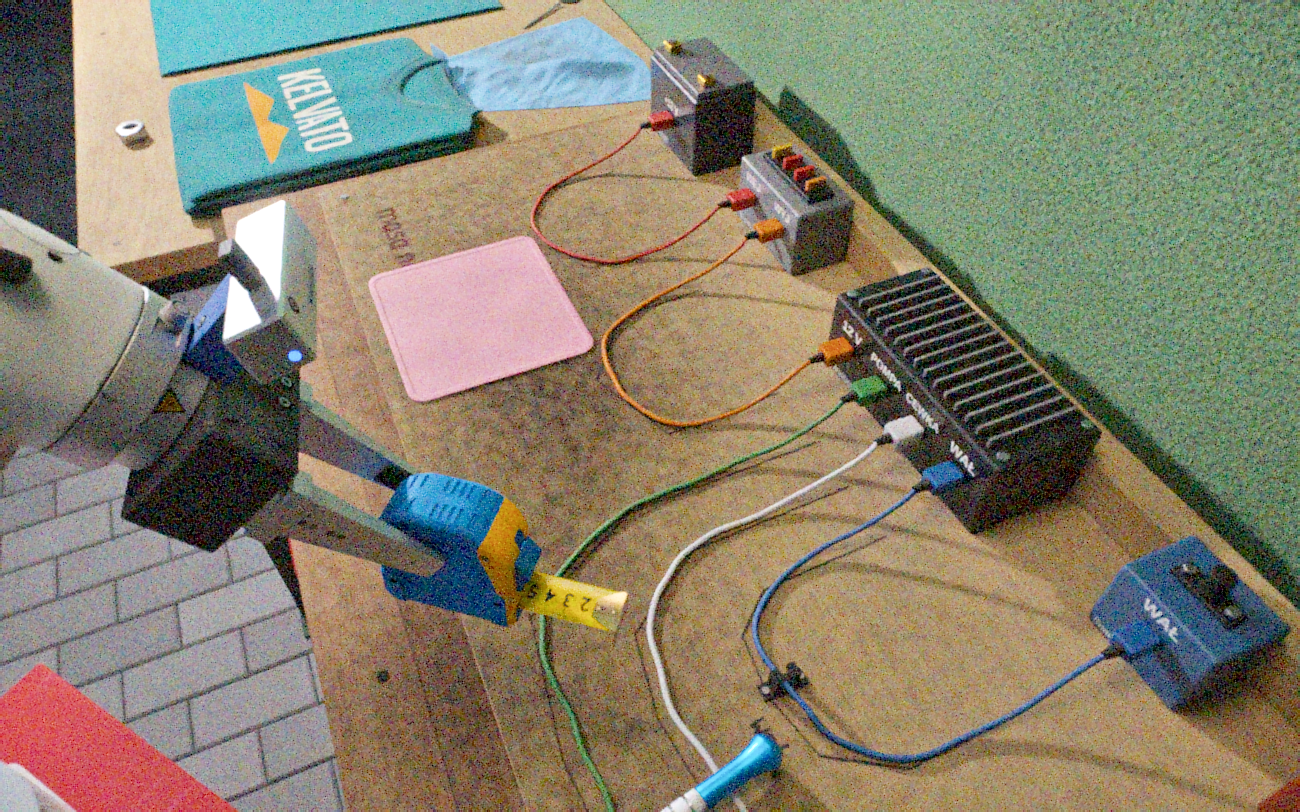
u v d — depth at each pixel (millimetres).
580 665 590
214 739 1466
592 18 1347
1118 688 572
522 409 745
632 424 731
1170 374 625
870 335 693
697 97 904
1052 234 686
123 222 1021
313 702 1506
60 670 1554
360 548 433
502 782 552
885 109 829
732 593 624
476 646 601
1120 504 630
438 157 1083
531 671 588
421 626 625
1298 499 564
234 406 375
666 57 952
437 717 581
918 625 605
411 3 1384
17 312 321
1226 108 530
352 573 655
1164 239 596
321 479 715
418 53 1220
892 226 874
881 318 691
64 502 1798
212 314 365
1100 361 680
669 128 972
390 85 1157
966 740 549
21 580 1677
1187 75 546
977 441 616
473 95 1195
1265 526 592
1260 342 555
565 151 1008
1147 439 661
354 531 423
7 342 321
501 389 761
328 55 1203
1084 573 629
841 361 723
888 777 538
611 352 788
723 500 678
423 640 618
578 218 922
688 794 518
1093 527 655
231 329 333
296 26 1339
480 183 969
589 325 813
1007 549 644
